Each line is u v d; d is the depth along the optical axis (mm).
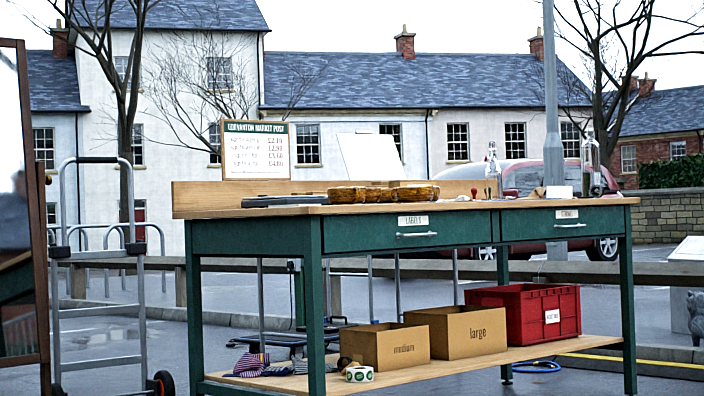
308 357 3169
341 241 3230
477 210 3667
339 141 5476
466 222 3624
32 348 3784
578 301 4354
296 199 3511
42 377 3876
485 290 4235
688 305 5425
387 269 6755
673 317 6483
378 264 6847
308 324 3167
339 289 7263
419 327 3722
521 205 3787
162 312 8515
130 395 4352
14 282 3773
